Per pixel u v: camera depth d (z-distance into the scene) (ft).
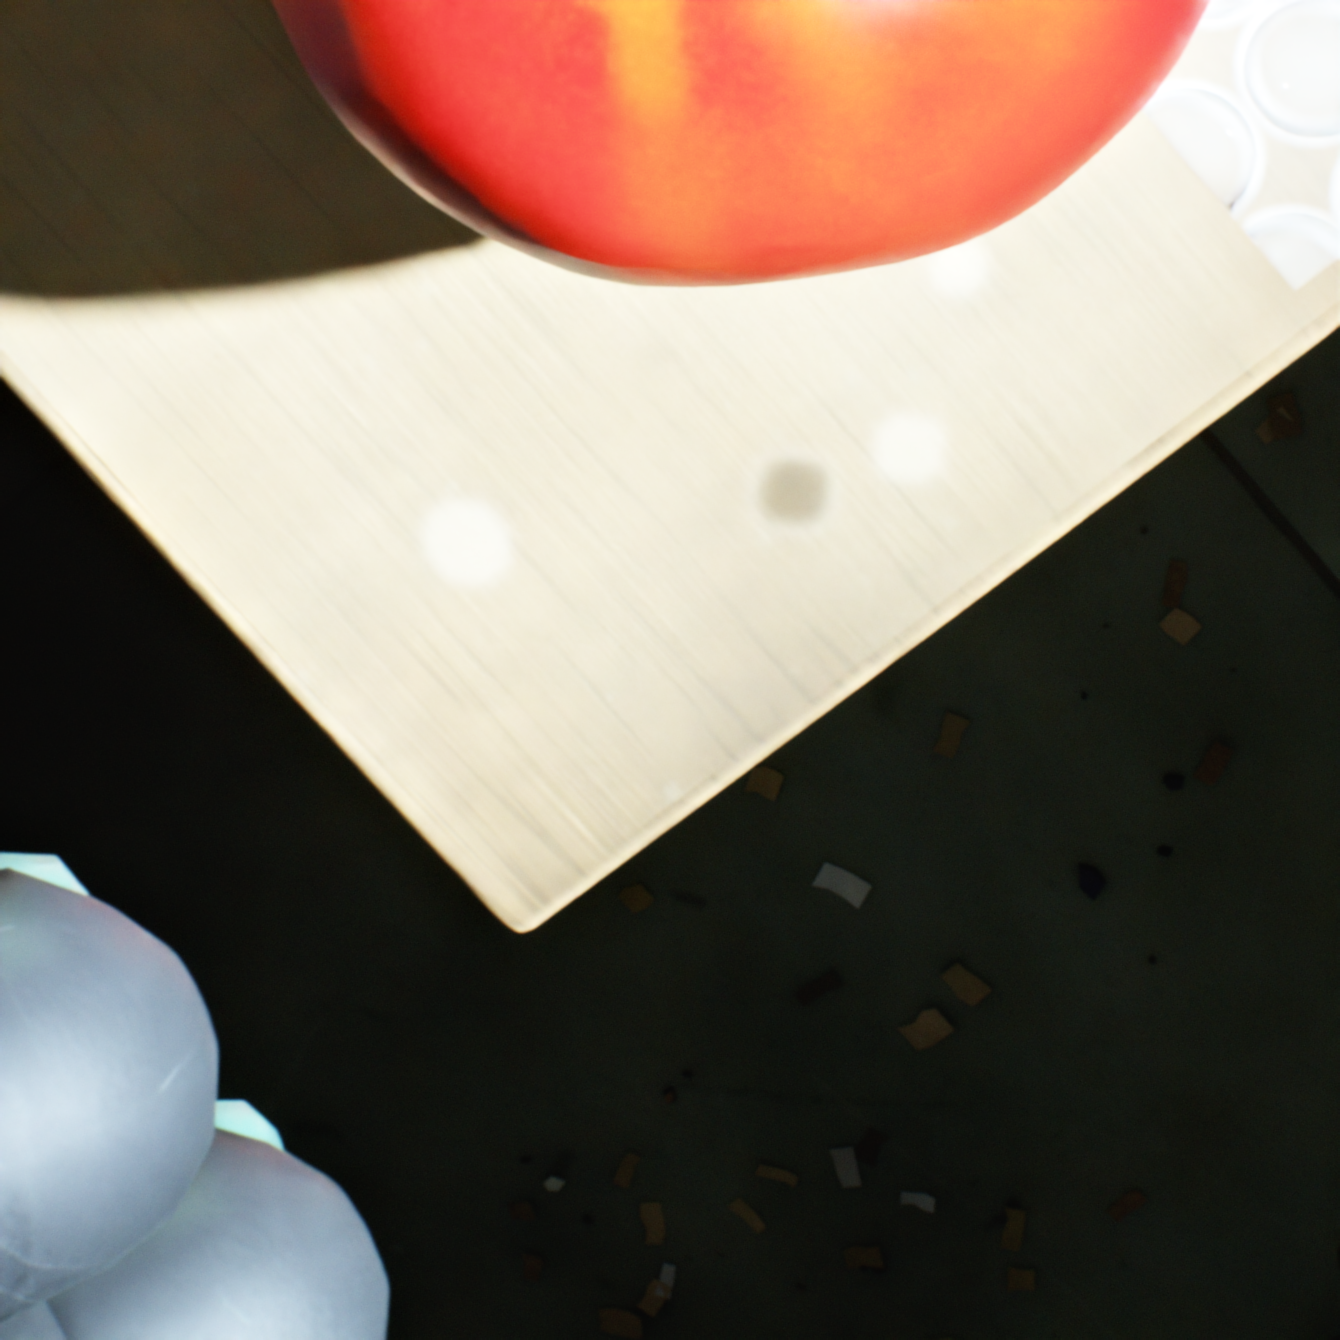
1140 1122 3.922
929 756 3.808
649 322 0.791
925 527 0.794
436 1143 4.174
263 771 4.028
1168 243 0.754
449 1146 4.171
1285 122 0.737
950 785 3.815
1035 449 0.780
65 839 4.137
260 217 0.805
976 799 3.814
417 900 4.044
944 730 3.788
